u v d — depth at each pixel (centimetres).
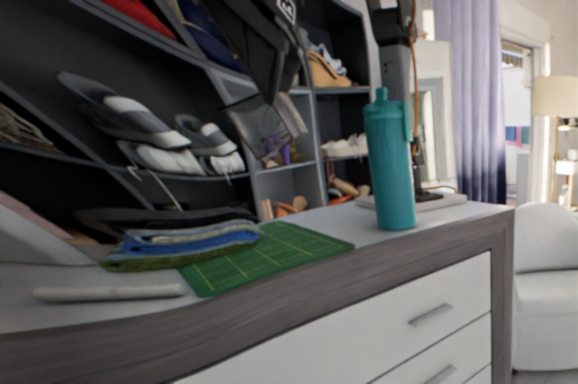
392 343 63.4
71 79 117.6
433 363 74.1
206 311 36.8
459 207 80.5
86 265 49.0
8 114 109.7
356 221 70.1
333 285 49.9
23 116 119.3
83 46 133.2
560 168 400.6
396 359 65.4
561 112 207.2
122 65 135.8
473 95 227.8
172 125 141.0
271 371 46.9
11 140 109.6
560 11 336.2
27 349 31.6
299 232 63.0
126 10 113.7
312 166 166.0
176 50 117.8
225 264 49.1
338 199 187.2
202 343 37.4
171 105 140.5
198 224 53.7
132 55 136.7
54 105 131.4
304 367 51.0
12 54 129.3
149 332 34.0
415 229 63.2
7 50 129.1
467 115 227.4
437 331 72.1
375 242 56.3
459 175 239.0
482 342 86.7
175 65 129.6
